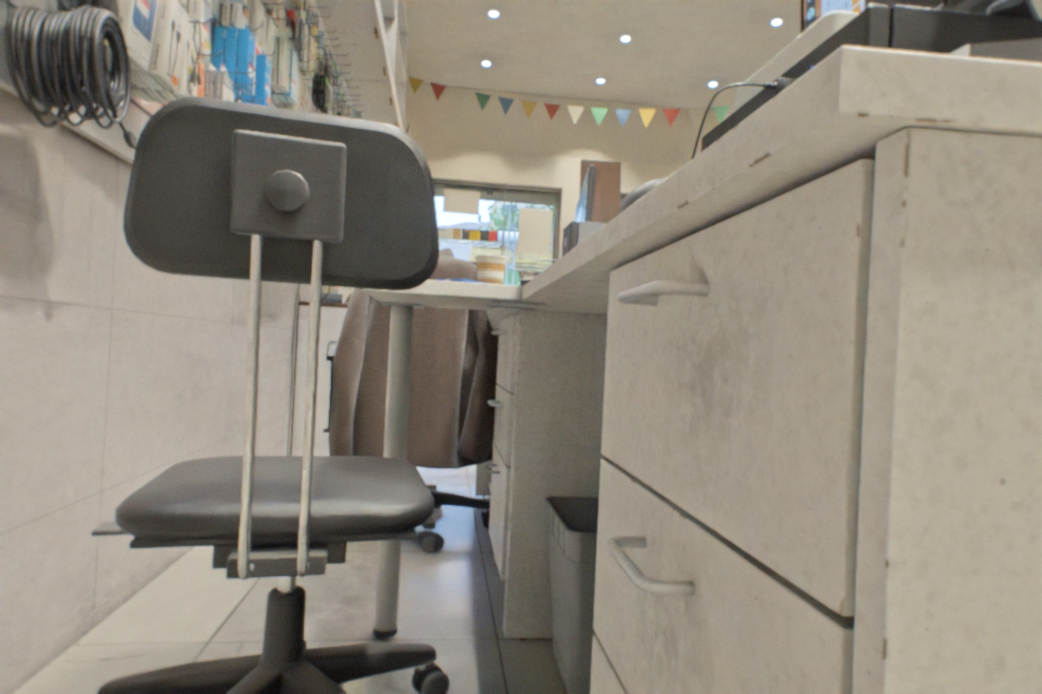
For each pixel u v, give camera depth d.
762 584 0.326
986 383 0.247
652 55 7.086
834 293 0.278
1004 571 0.248
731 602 0.358
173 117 0.732
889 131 0.251
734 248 0.375
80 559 1.339
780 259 0.323
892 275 0.247
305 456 0.779
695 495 0.414
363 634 1.426
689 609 0.415
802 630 0.290
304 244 0.778
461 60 7.432
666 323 0.482
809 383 0.293
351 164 0.781
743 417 0.354
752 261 0.352
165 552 1.753
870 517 0.253
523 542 1.428
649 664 0.485
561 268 0.781
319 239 0.749
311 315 0.765
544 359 1.433
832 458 0.273
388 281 0.809
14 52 0.953
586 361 1.445
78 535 1.326
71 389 1.271
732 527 0.361
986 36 0.542
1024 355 0.249
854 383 0.264
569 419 1.440
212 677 1.003
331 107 3.242
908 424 0.244
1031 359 0.250
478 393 2.012
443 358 1.978
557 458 1.437
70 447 1.279
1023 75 0.244
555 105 6.954
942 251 0.245
